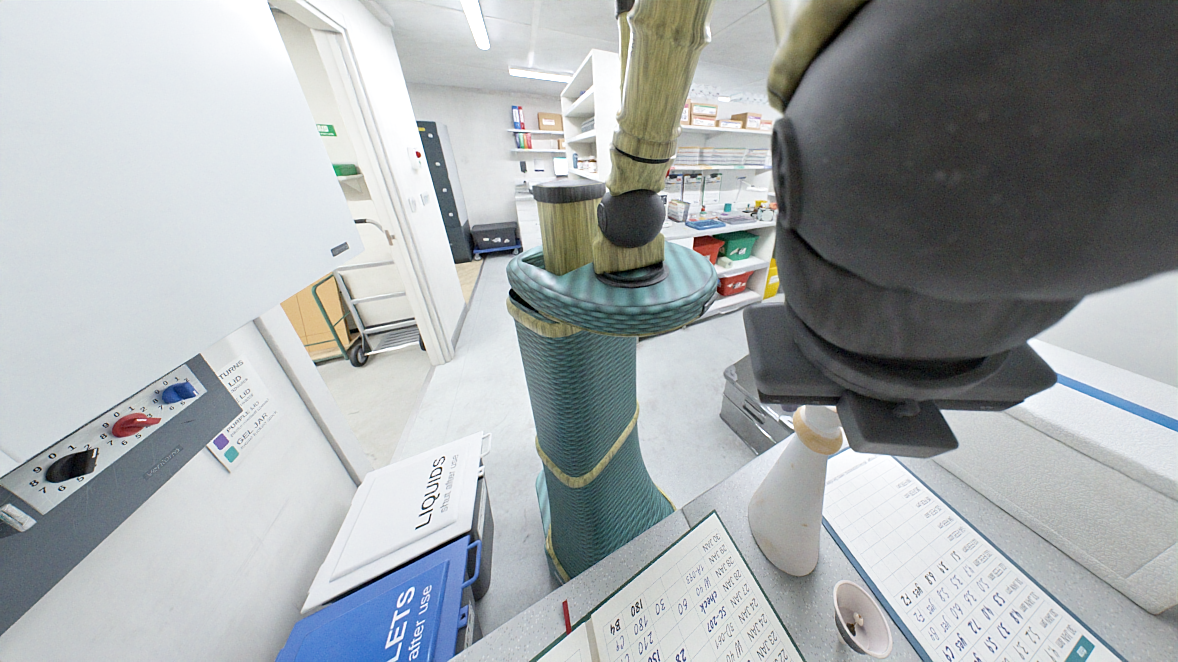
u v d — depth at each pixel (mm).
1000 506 423
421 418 1476
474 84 3174
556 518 739
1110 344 512
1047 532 385
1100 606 332
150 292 278
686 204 2226
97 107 261
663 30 232
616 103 1415
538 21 1662
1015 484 405
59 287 225
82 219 242
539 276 450
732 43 1950
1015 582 347
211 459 533
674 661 284
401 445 1336
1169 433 351
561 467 612
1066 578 354
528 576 927
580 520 659
